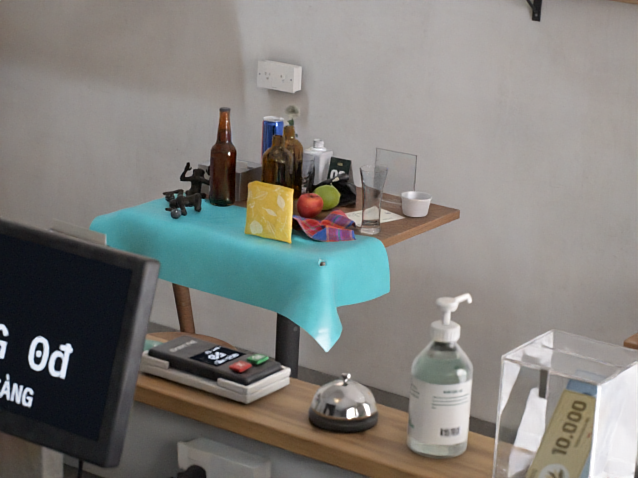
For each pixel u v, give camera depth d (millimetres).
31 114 5458
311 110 4857
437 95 4619
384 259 4274
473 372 4746
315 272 4096
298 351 4601
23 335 1901
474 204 4629
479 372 4735
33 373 1891
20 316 1904
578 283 4506
